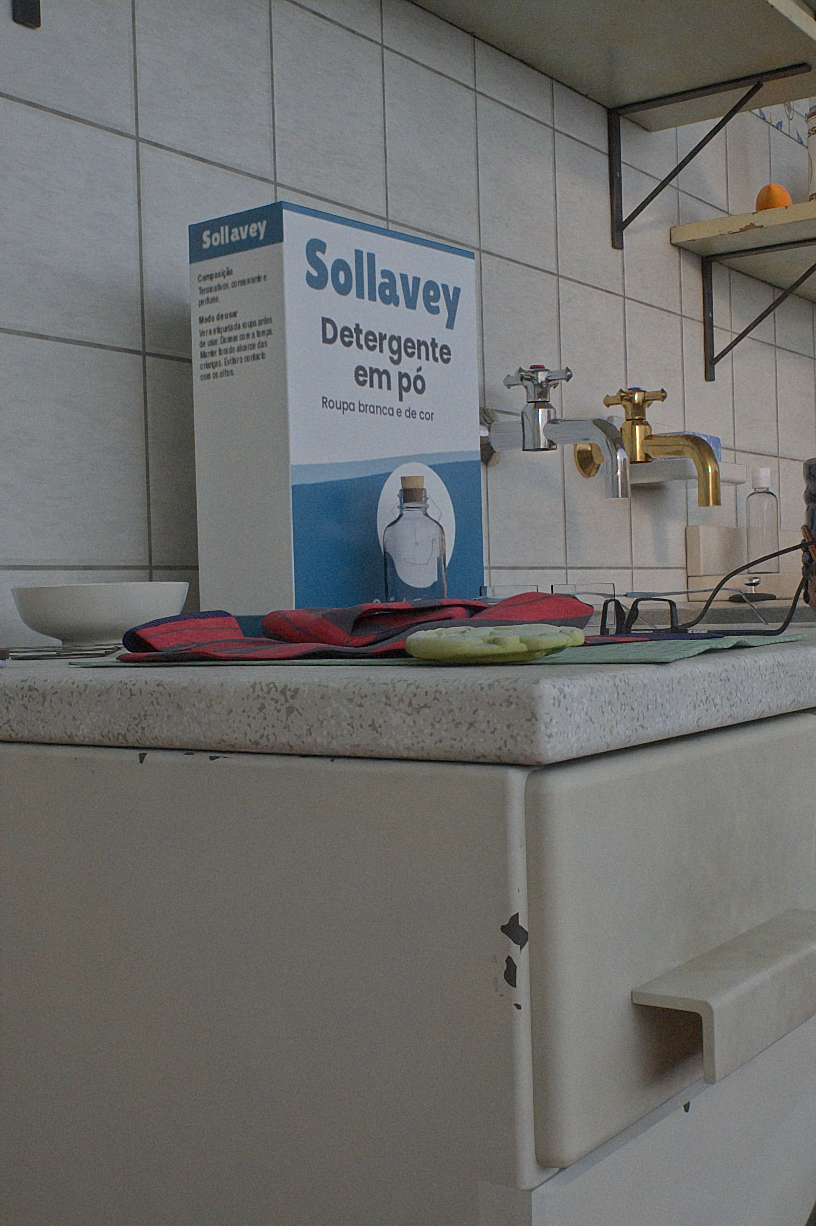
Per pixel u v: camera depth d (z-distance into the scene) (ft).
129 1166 1.636
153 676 1.616
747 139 6.453
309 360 3.085
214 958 1.558
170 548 3.514
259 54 3.813
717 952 1.588
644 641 2.058
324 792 1.469
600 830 1.403
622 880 1.438
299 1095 1.497
